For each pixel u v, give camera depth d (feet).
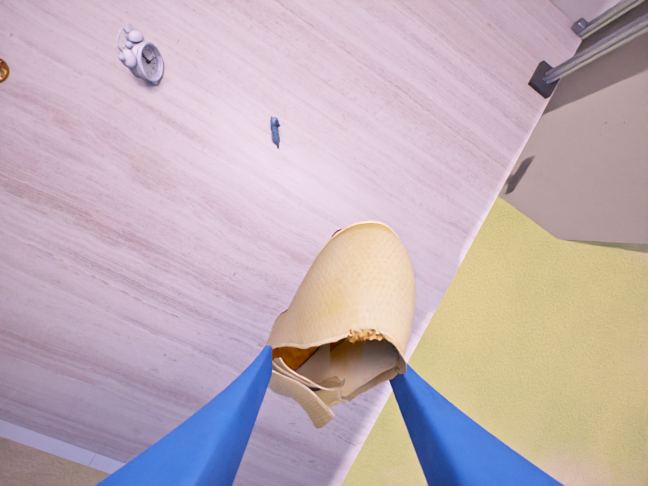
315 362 0.827
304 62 1.620
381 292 0.309
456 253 1.858
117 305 1.508
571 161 3.395
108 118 1.456
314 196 1.669
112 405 1.528
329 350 0.753
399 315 0.305
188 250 1.558
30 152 1.402
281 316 0.695
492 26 1.822
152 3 1.465
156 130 1.499
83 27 1.416
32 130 1.399
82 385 1.497
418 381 0.335
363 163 1.713
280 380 0.631
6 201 1.394
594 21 1.830
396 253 0.357
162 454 0.221
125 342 1.524
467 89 1.813
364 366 0.502
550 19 1.896
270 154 1.611
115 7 1.436
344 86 1.668
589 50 1.599
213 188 1.565
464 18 1.784
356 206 1.719
